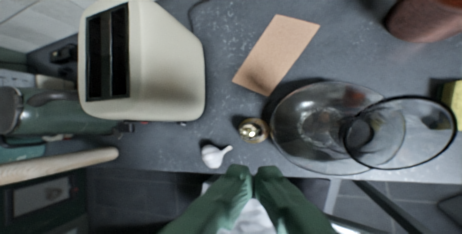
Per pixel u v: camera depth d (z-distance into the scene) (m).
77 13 0.500
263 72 0.358
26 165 0.326
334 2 0.317
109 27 0.256
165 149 0.447
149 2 0.253
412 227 0.377
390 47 0.285
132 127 0.277
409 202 0.951
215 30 0.404
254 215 0.390
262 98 0.360
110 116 0.261
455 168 0.254
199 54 0.377
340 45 0.311
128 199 1.715
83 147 0.569
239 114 0.377
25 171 0.322
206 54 0.411
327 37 0.319
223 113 0.391
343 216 1.060
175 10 0.448
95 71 0.281
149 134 0.468
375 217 1.003
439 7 0.204
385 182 0.991
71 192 1.834
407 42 0.278
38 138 0.650
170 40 0.283
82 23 0.281
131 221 1.693
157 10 0.264
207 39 0.411
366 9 0.299
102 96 0.257
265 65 0.357
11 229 1.408
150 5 0.253
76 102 0.381
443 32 0.237
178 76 0.298
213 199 0.089
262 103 0.359
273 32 0.353
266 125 0.345
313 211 0.078
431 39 0.258
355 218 1.037
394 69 0.283
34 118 0.321
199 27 0.420
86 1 0.457
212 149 0.352
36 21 0.524
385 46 0.288
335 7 0.316
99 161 0.454
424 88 0.269
